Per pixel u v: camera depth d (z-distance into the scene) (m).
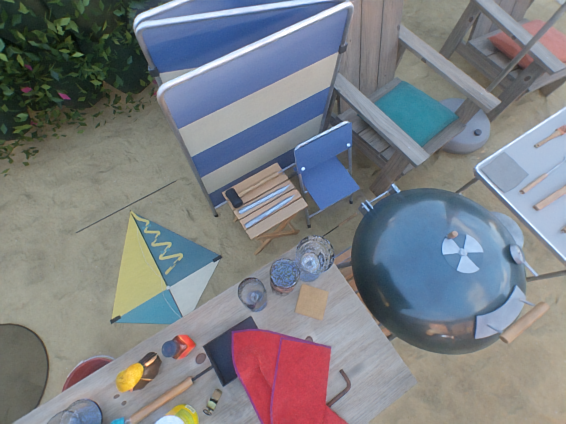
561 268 1.845
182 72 1.241
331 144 1.575
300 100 1.411
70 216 1.959
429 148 1.760
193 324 0.759
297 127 1.604
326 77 1.375
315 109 1.553
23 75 1.769
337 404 0.697
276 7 1.063
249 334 0.746
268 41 1.002
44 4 1.484
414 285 0.904
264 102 1.279
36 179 2.056
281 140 1.620
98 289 1.789
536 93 2.347
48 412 0.689
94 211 1.973
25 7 1.297
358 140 1.865
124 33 1.735
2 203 1.990
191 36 1.107
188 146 1.235
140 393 0.703
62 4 1.413
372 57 1.781
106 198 2.007
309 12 1.119
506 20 1.863
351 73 1.758
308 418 0.670
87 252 1.871
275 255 1.872
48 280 1.808
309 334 0.751
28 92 1.748
